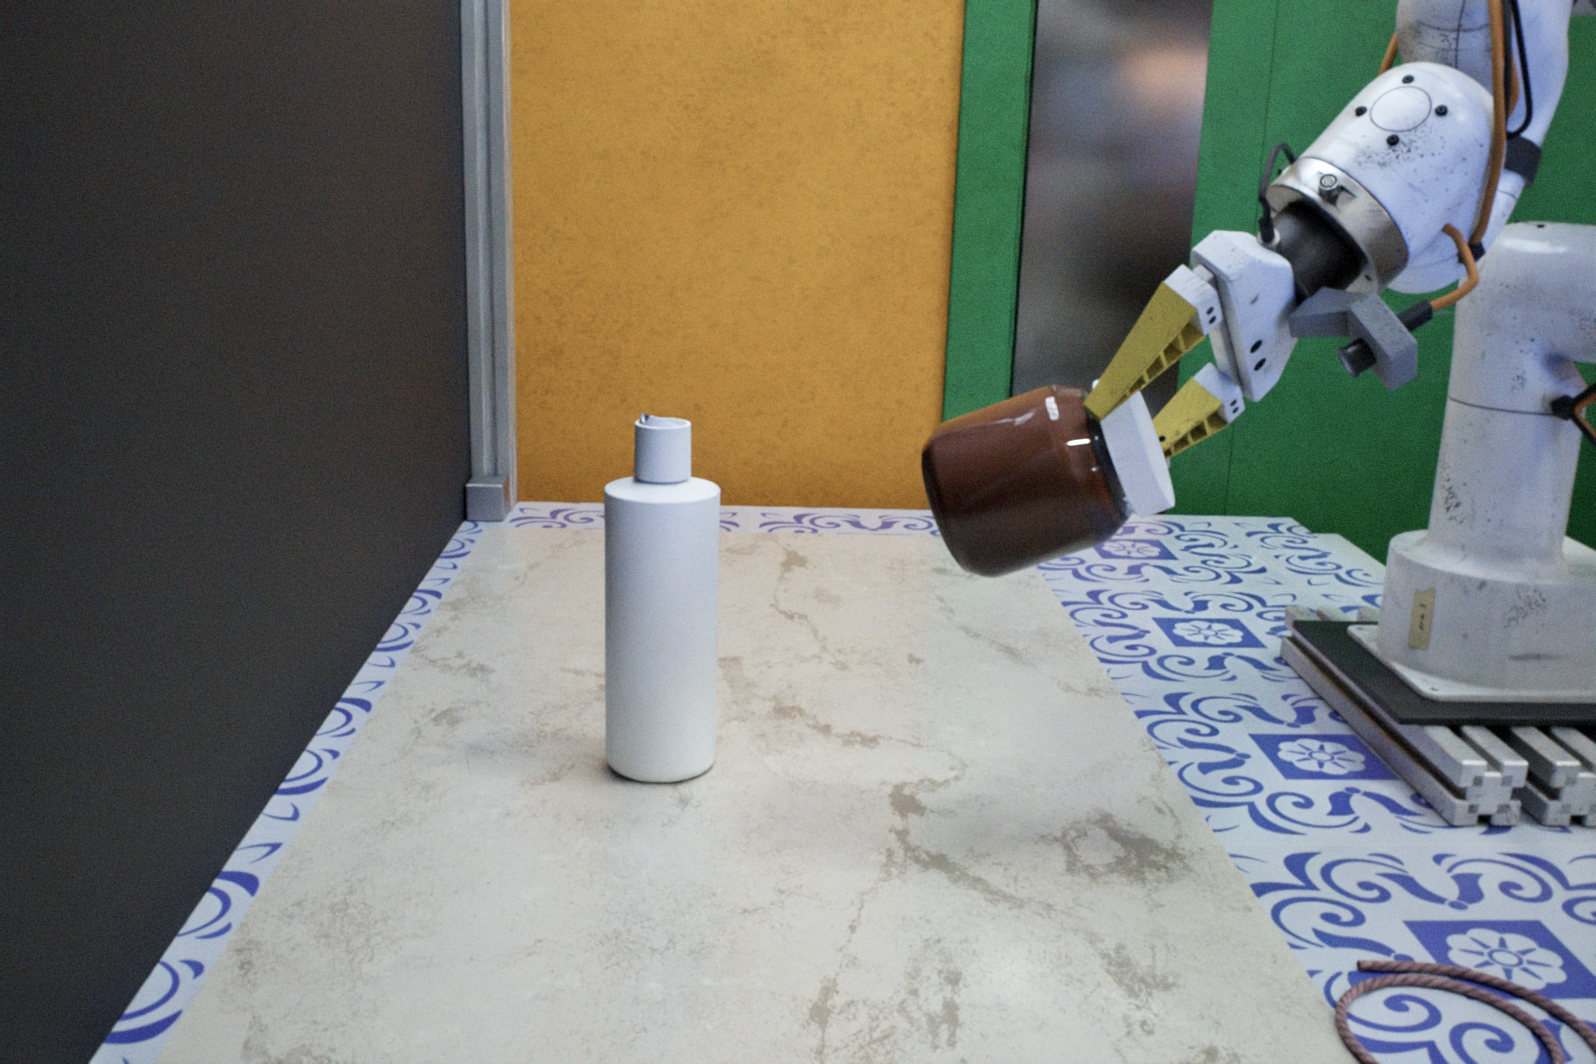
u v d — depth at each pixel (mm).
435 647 1064
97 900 593
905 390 1526
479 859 761
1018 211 1483
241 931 685
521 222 1462
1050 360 1536
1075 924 715
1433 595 906
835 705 980
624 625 831
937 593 1225
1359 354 710
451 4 1283
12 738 520
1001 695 1006
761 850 780
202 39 690
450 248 1308
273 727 824
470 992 644
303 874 739
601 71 1427
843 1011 639
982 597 1218
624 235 1470
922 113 1453
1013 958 684
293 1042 604
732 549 1333
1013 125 1448
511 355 1415
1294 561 1355
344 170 949
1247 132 1484
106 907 602
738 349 1506
